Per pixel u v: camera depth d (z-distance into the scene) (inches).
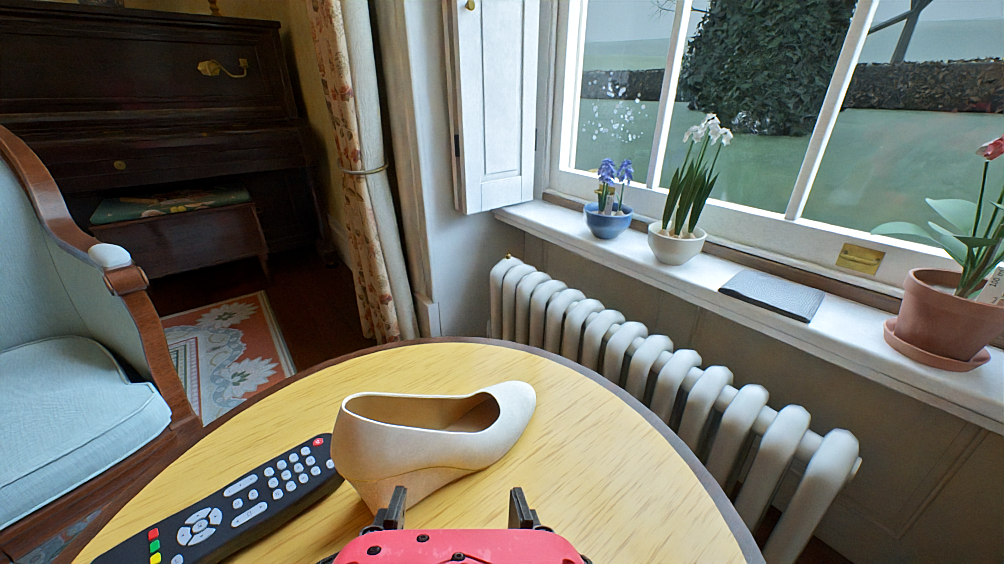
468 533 6.19
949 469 26.34
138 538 12.42
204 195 69.11
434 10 38.15
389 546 5.74
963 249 21.94
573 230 41.66
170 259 65.26
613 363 31.38
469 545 5.87
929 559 28.64
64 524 25.46
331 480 14.55
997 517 25.10
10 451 24.07
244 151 66.85
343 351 59.21
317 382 20.48
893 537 30.12
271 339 61.64
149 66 63.01
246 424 17.89
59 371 30.39
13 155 32.12
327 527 13.76
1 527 23.13
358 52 37.98
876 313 26.60
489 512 14.32
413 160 44.60
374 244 47.78
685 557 13.02
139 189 70.86
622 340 30.98
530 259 58.16
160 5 72.76
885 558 30.96
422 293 53.63
